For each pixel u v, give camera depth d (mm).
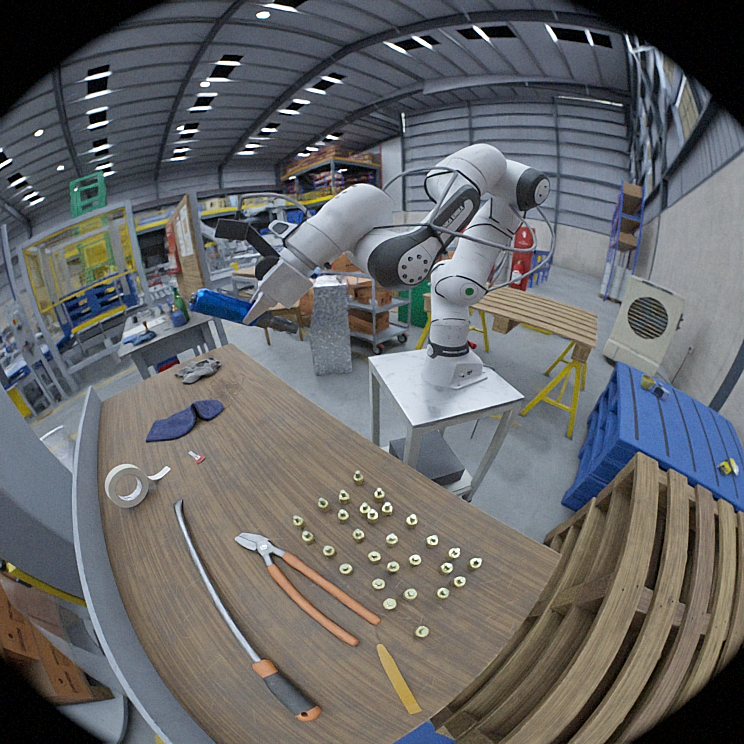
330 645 205
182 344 1267
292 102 8282
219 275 4885
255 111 8323
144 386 722
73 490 274
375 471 458
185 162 12119
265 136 12251
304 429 554
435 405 711
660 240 2840
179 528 335
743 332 582
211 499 395
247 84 5259
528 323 1347
